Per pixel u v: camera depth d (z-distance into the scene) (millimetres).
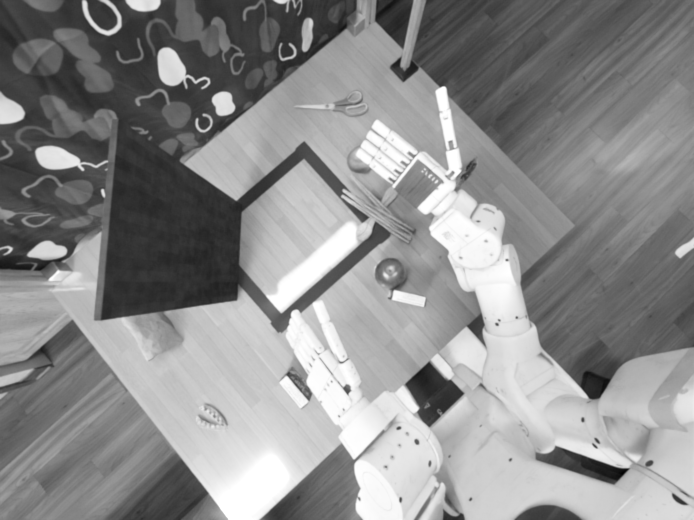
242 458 722
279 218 776
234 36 625
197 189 560
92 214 724
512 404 497
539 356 525
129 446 1422
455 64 1588
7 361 1248
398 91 806
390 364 740
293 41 733
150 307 434
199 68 623
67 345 1468
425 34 1605
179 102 646
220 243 658
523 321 498
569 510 259
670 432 261
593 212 1509
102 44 467
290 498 1396
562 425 439
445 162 786
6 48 402
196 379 740
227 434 728
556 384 511
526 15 1610
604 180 1524
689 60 1580
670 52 1585
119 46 487
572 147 1541
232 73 679
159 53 547
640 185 1520
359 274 761
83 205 686
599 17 1606
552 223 769
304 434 726
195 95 670
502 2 1619
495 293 500
